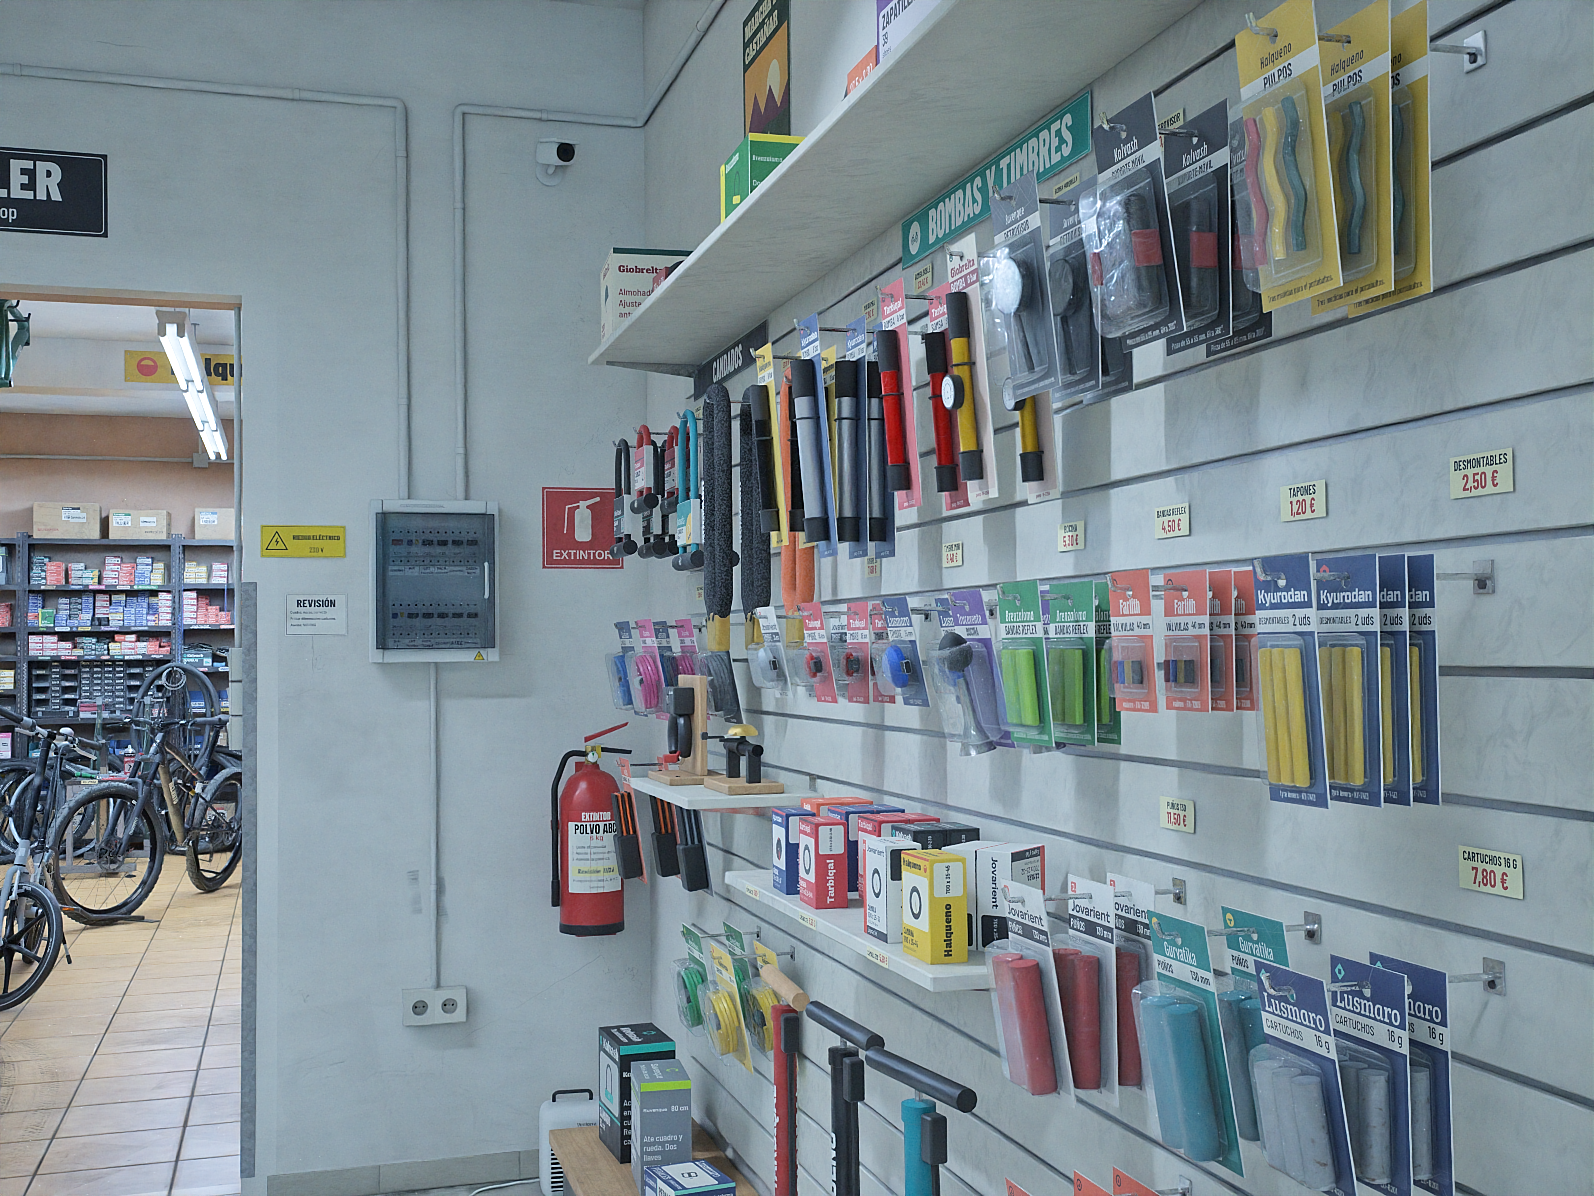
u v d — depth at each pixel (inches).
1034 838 82.05
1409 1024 49.84
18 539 451.38
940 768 93.94
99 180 161.24
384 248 168.51
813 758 116.91
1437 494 53.24
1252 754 63.43
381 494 167.69
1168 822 69.31
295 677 164.88
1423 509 53.89
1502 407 51.01
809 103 119.99
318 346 166.44
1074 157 77.38
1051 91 77.04
